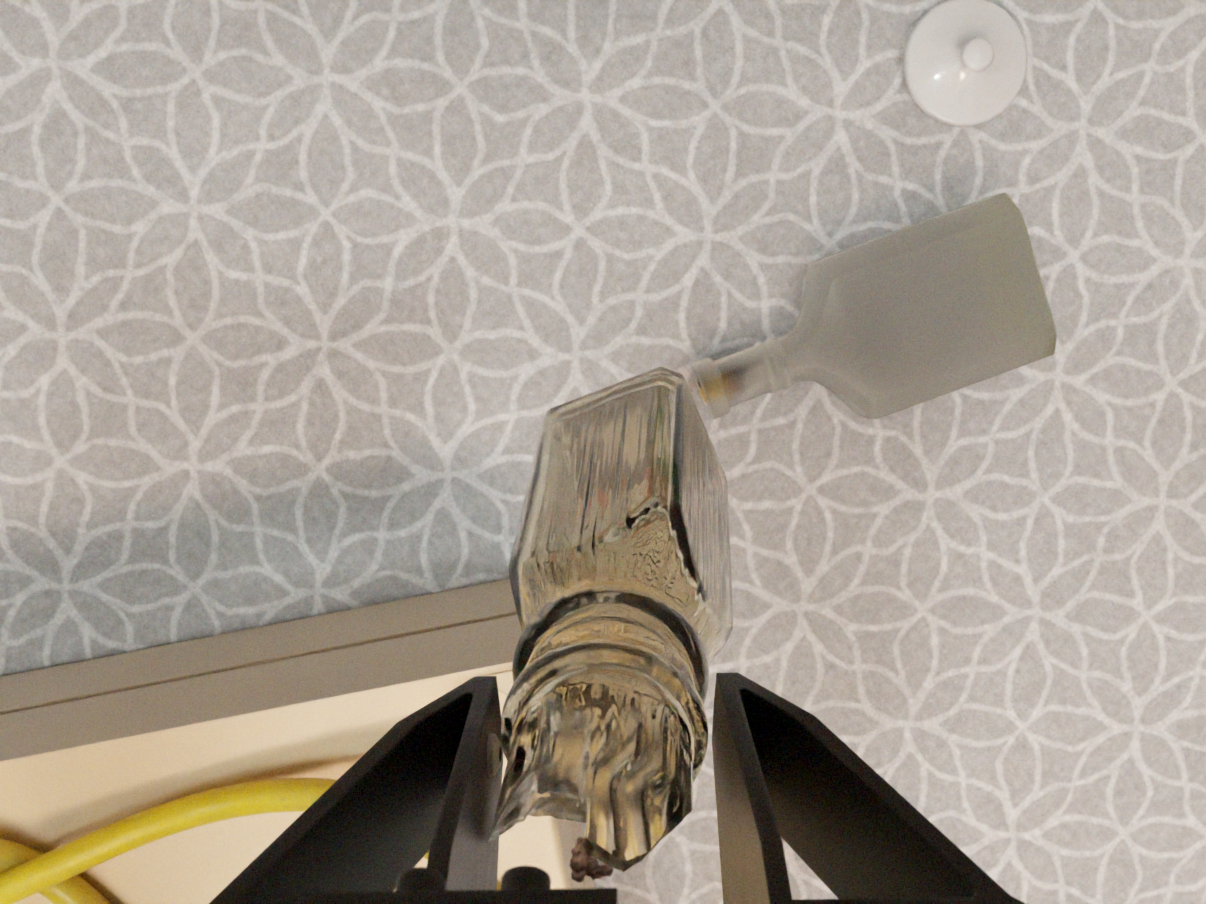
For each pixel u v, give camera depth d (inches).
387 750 4.67
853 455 19.67
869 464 19.71
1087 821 20.90
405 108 18.40
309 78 18.25
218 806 16.13
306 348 18.84
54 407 18.72
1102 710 20.61
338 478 19.17
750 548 19.78
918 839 4.28
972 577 20.11
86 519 19.00
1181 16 18.97
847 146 18.93
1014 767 20.66
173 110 18.19
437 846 3.80
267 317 18.73
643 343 19.17
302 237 18.58
